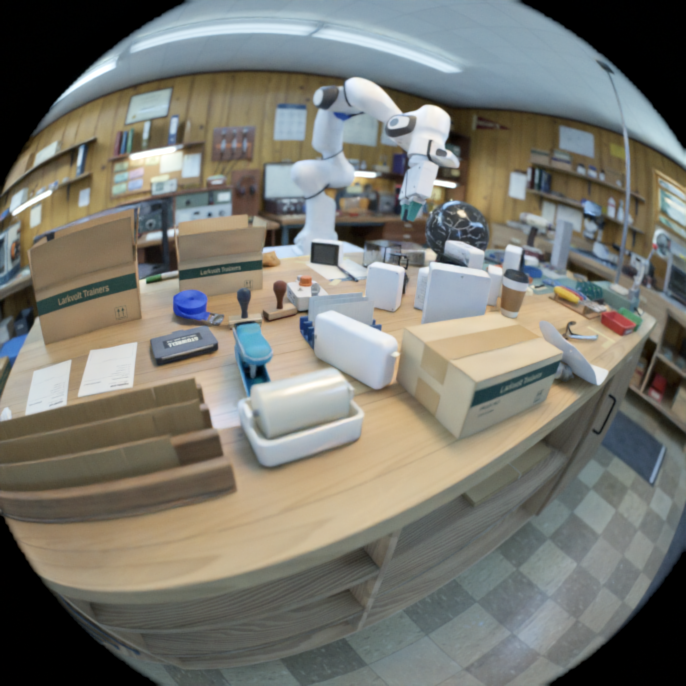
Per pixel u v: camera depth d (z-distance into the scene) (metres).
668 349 1.796
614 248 2.386
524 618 0.812
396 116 0.795
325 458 0.380
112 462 0.264
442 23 1.112
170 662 0.420
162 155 2.320
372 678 0.651
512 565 1.059
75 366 0.470
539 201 3.027
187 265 0.713
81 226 0.631
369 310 0.614
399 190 3.211
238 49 1.639
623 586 0.744
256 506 0.311
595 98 1.341
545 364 0.446
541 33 0.735
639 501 1.207
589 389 0.542
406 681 0.630
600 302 1.009
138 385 0.454
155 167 2.342
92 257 0.519
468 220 0.919
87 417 0.314
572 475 1.178
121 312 0.615
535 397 0.476
